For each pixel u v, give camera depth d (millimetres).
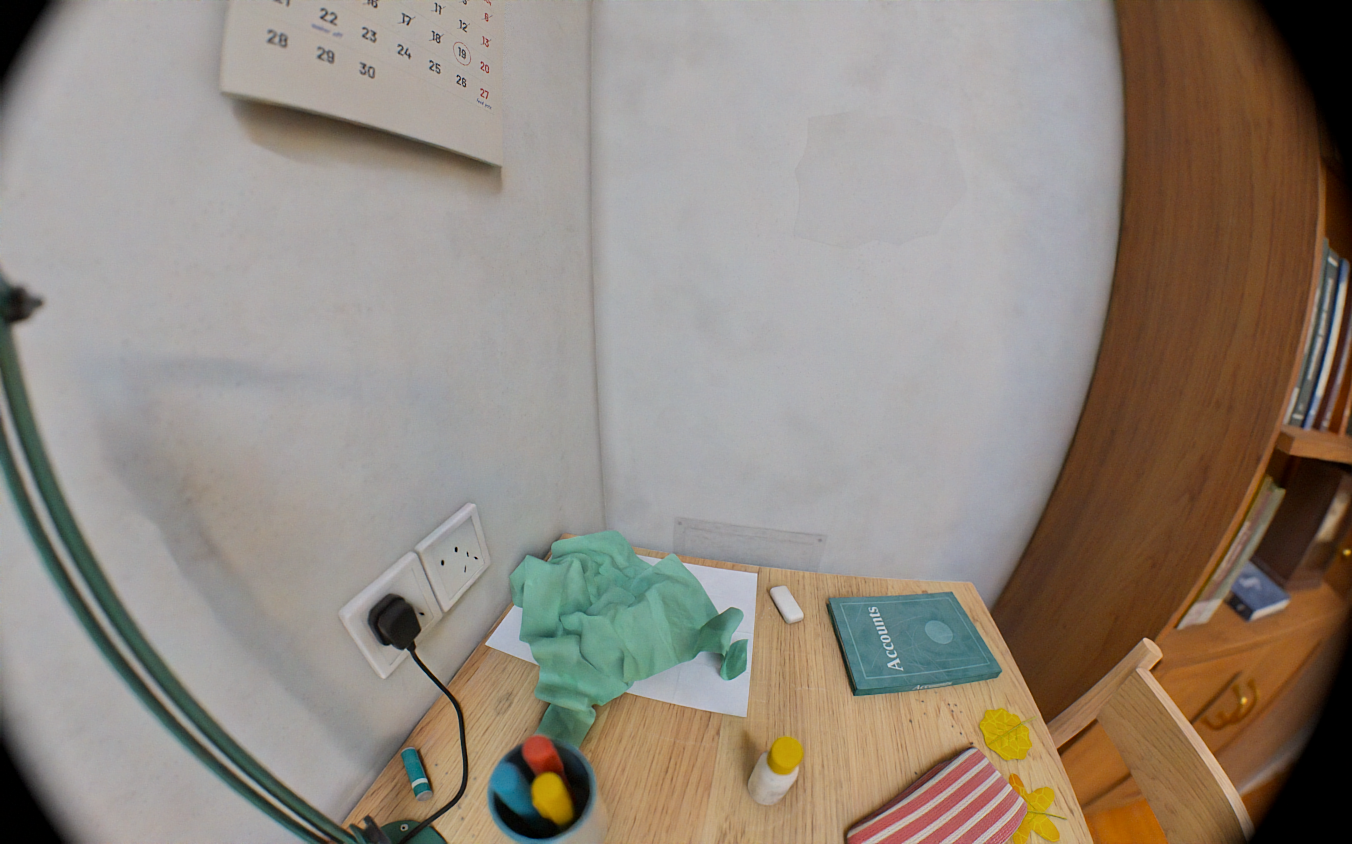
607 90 495
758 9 395
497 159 319
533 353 464
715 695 322
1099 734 275
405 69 195
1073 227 371
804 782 232
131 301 88
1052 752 190
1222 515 180
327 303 200
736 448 648
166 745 79
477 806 209
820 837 187
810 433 604
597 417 691
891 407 552
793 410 599
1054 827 131
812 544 670
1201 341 222
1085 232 365
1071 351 429
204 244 118
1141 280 311
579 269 559
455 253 310
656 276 584
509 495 437
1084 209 354
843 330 536
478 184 321
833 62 401
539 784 153
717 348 599
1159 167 240
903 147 419
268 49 106
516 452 446
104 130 54
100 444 79
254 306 152
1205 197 182
